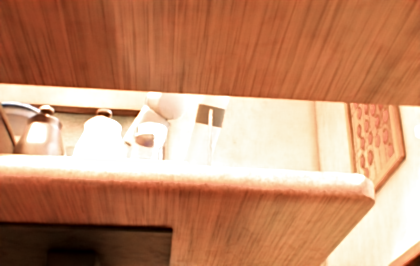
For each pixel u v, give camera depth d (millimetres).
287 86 458
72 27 397
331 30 397
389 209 2034
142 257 845
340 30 396
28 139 710
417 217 1805
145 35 403
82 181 636
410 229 1852
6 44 414
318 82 452
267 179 655
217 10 380
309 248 822
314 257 860
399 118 1973
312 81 451
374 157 2182
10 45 415
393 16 383
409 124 1901
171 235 757
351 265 2412
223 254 851
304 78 448
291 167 2992
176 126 3039
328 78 447
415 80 449
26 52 422
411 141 1878
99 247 806
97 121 732
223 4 375
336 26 393
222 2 373
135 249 812
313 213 701
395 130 1953
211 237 784
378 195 2146
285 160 3007
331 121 2820
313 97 472
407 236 1872
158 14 384
